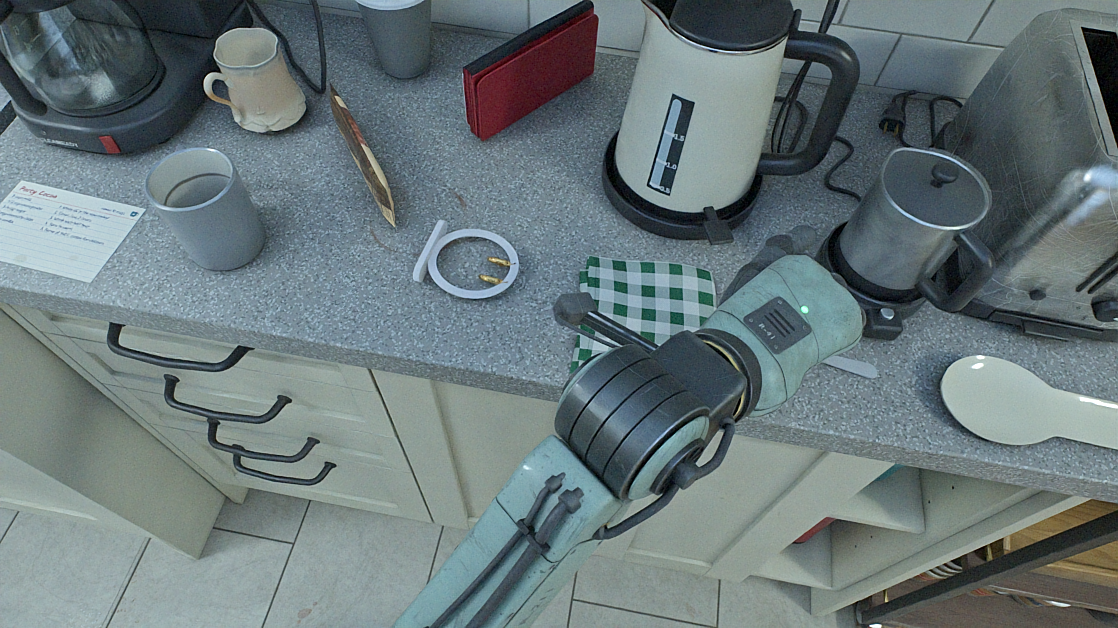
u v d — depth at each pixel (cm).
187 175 67.0
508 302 68.8
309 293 68.6
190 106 79.3
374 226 73.3
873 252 63.0
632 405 35.7
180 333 69.7
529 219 74.5
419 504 122.8
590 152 80.2
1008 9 76.8
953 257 71.0
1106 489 61.9
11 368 88.3
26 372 90.8
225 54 75.2
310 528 146.5
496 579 38.5
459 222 74.0
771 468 83.2
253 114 76.7
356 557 143.6
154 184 63.9
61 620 135.5
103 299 67.5
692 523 106.4
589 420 36.5
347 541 145.3
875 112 85.4
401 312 67.8
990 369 64.8
